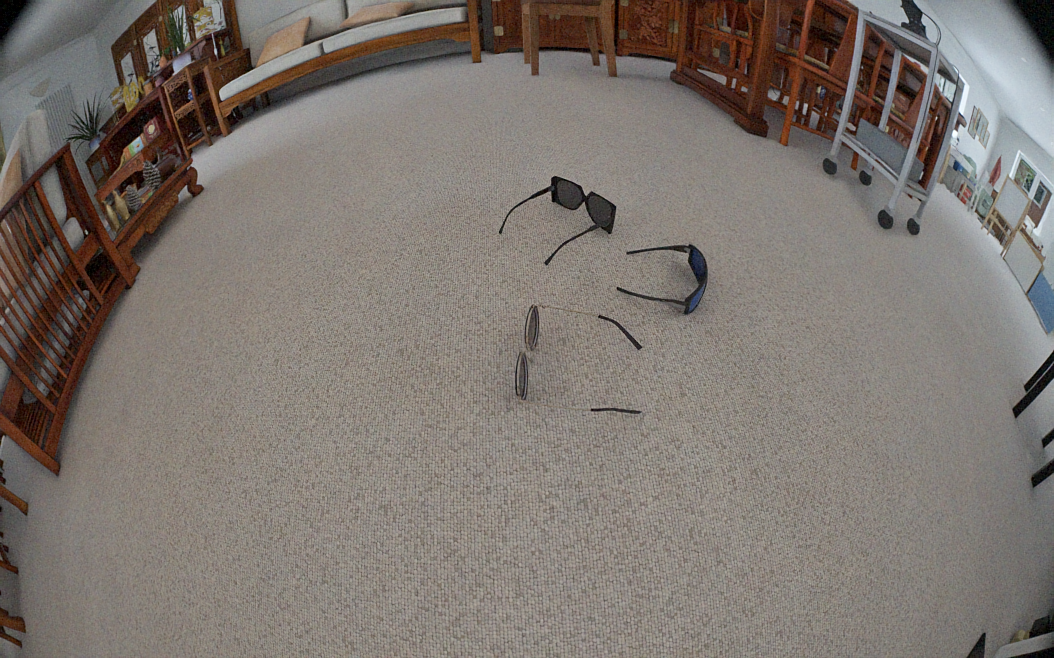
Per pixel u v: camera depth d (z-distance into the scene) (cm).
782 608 28.5
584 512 38.7
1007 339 47.0
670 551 35.2
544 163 83.9
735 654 26.4
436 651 29.6
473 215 70.9
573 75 151.7
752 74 93.3
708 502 38.0
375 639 29.9
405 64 218.0
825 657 22.1
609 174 80.3
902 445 37.1
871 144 70.6
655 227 67.5
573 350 51.2
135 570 27.5
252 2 132.7
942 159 47.2
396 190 79.8
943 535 24.6
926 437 36.6
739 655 26.2
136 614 22.3
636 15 177.6
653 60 211.3
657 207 71.8
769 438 41.8
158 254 83.8
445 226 69.1
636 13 176.4
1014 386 34.2
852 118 229.2
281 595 31.7
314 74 222.5
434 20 156.6
